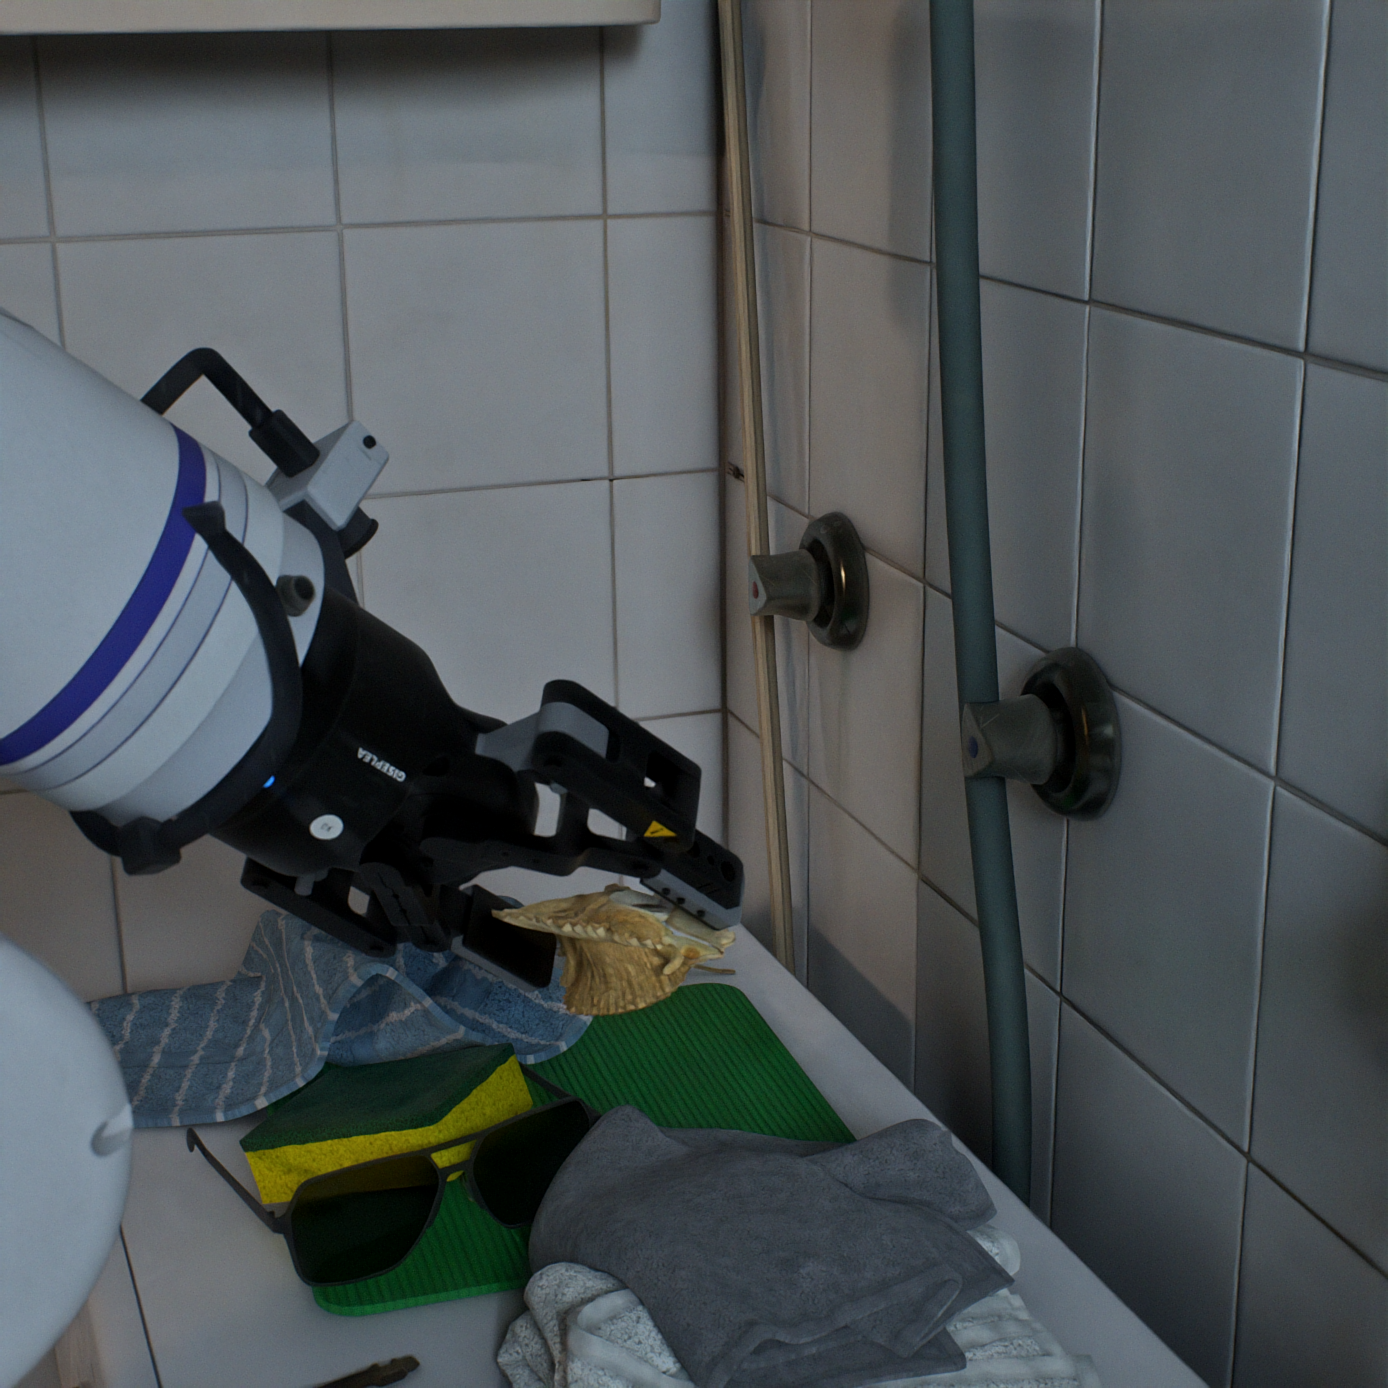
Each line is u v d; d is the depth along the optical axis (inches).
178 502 21.29
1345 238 28.36
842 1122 39.08
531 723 23.80
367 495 49.95
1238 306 30.86
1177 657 33.50
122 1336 33.38
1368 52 27.51
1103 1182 37.69
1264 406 30.51
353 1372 32.41
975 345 35.97
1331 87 28.31
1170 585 33.46
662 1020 43.07
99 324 46.99
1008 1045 38.03
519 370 50.22
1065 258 35.43
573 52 48.58
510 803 24.39
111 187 46.28
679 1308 29.77
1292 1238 32.14
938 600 41.57
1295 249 29.41
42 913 50.20
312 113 47.17
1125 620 34.90
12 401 20.15
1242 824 32.25
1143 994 35.62
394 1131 34.98
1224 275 31.12
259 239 47.54
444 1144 34.19
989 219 37.83
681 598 53.08
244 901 51.69
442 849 24.61
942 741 42.12
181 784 22.02
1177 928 34.36
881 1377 29.62
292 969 40.89
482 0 41.49
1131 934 35.79
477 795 24.22
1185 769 33.63
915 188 40.54
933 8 34.80
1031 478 37.42
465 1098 35.46
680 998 44.01
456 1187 37.08
